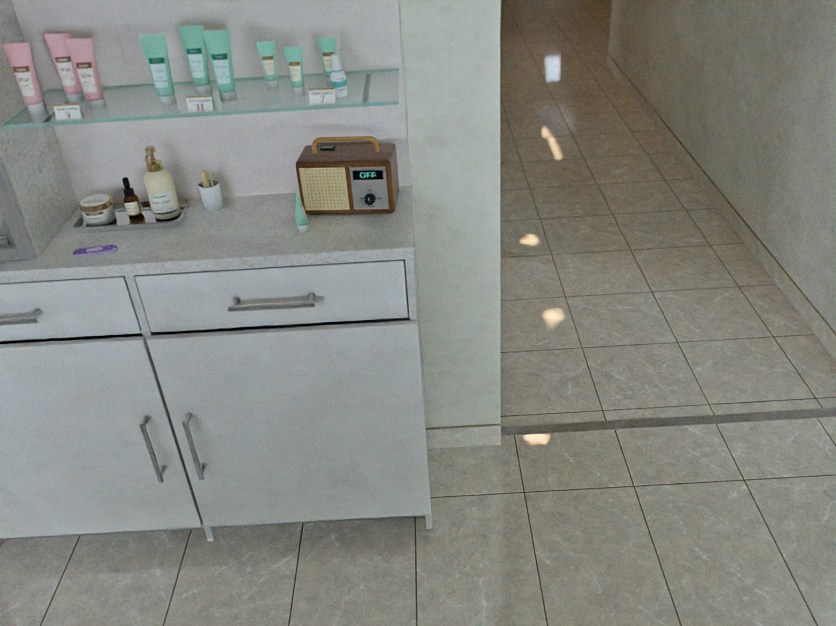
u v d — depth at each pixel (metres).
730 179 3.374
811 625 1.772
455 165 1.833
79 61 1.516
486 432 2.290
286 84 1.705
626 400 2.456
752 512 2.054
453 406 2.243
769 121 2.963
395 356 1.724
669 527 2.028
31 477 1.901
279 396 1.779
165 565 2.014
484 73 1.715
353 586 1.928
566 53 5.736
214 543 2.066
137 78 1.690
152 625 1.867
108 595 1.946
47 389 1.752
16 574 2.016
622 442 2.300
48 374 1.729
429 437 2.296
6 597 1.958
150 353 1.728
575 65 5.474
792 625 1.774
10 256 1.625
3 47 1.505
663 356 2.635
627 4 4.847
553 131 4.435
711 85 3.530
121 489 1.931
